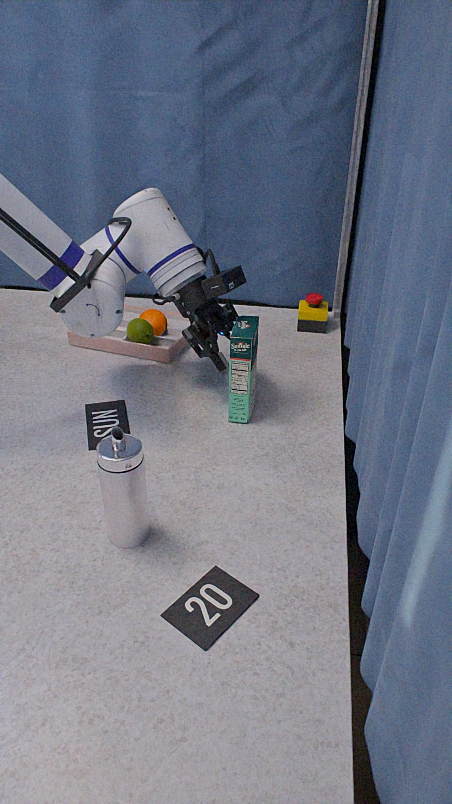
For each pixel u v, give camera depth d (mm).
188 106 1285
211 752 580
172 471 946
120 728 599
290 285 1475
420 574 438
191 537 825
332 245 1414
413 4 690
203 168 1357
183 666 658
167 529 837
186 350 1297
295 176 1332
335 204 1358
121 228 997
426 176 558
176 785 554
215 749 582
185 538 823
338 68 1200
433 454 453
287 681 644
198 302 1015
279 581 761
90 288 876
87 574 767
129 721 605
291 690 636
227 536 827
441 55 570
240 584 751
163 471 946
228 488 913
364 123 1325
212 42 1215
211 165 1355
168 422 1062
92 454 981
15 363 1239
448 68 500
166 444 1007
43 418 1068
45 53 1277
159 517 858
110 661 662
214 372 1217
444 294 480
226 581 755
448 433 390
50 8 1230
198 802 542
